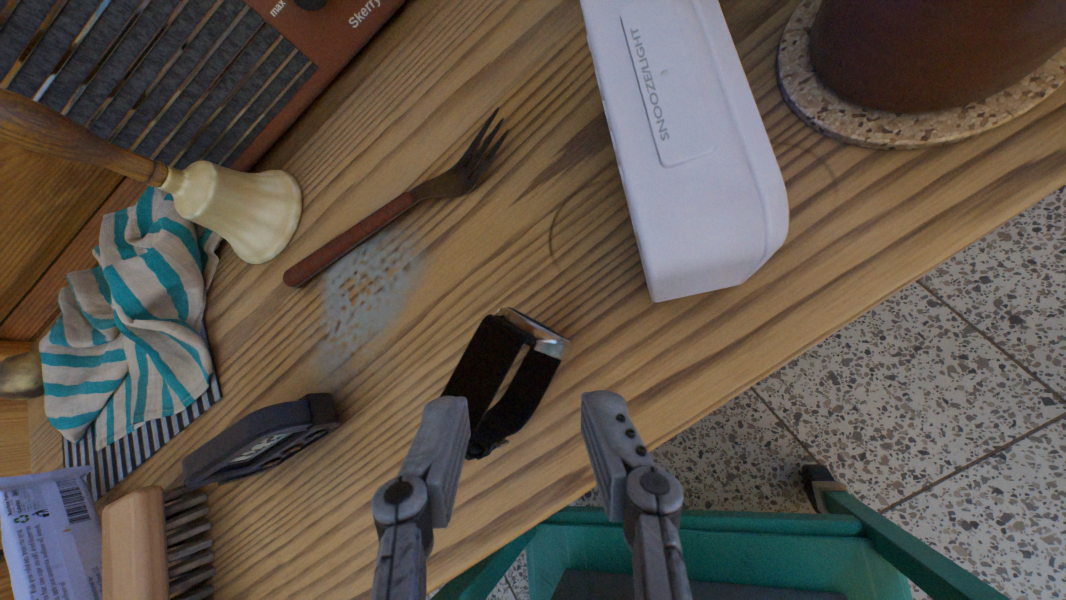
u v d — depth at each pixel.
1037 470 0.500
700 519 0.460
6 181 0.308
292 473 0.248
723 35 0.122
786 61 0.174
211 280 0.317
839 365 0.597
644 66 0.125
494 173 0.230
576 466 0.182
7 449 1.009
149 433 0.310
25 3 0.187
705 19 0.122
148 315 0.292
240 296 0.300
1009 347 0.530
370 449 0.229
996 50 0.118
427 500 0.082
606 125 0.208
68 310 0.350
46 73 0.209
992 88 0.135
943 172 0.150
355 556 0.219
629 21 0.130
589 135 0.211
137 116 0.245
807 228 0.164
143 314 0.288
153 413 0.302
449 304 0.226
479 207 0.230
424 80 0.266
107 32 0.210
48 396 0.334
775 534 0.420
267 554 0.244
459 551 0.197
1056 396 0.506
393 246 0.250
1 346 0.404
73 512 0.292
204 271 0.322
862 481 0.563
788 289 0.163
